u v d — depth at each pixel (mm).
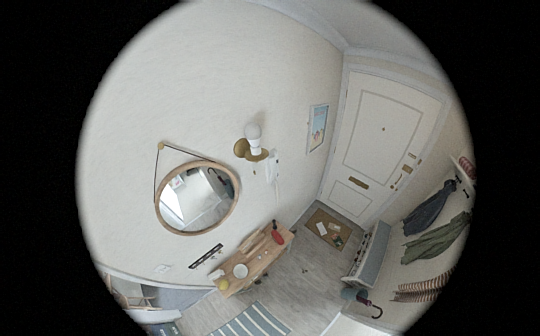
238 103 373
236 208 647
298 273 1286
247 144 480
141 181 230
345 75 773
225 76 283
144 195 250
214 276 646
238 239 825
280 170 801
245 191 639
